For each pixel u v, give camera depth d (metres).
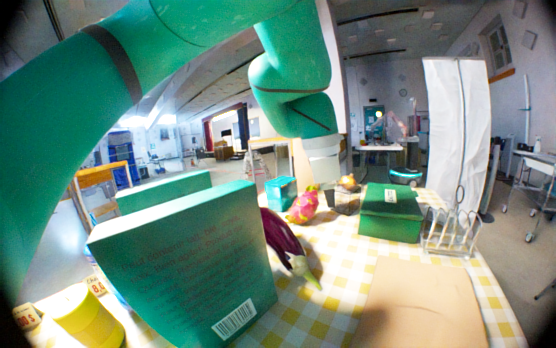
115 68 0.056
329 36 1.555
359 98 6.038
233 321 0.122
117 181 2.520
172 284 0.080
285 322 0.151
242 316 0.133
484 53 1.343
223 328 0.111
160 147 13.290
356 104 6.185
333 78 1.697
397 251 0.244
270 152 9.269
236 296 0.129
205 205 0.108
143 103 6.359
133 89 0.076
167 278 0.078
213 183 3.517
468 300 0.076
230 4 0.052
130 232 0.063
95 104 0.052
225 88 7.651
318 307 0.170
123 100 0.073
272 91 0.187
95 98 0.050
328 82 0.190
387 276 0.180
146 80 0.085
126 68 0.061
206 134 9.946
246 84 7.440
